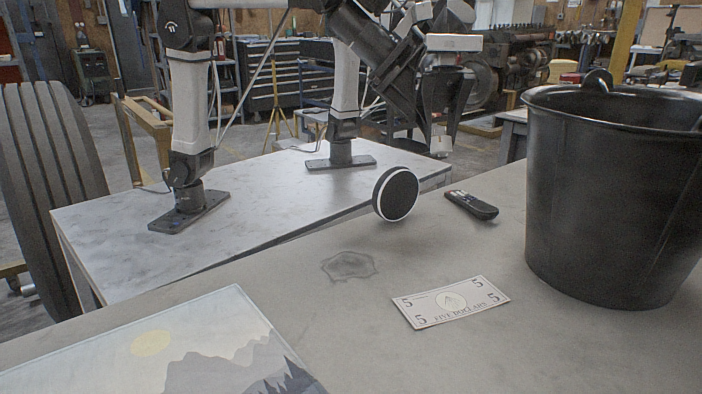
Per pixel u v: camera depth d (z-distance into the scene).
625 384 0.458
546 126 0.540
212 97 0.893
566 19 9.554
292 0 0.637
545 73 5.245
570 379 0.465
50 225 1.315
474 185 0.980
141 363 0.485
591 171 0.501
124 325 0.544
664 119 0.651
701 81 1.066
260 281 0.634
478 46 0.644
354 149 1.305
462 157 4.064
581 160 0.506
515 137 1.869
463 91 0.683
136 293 0.642
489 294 0.600
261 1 0.658
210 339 0.521
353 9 0.632
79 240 0.791
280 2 0.644
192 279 0.639
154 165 3.877
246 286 0.623
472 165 3.854
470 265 0.673
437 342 0.517
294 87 5.399
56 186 1.329
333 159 1.148
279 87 5.269
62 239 0.920
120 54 7.284
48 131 1.386
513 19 7.580
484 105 5.002
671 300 0.591
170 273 0.691
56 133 1.381
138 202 0.947
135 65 7.479
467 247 0.724
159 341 0.518
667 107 0.647
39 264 1.318
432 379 0.465
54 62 6.581
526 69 4.970
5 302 2.055
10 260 2.402
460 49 0.643
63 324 0.548
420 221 0.813
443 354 0.499
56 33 6.478
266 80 5.132
